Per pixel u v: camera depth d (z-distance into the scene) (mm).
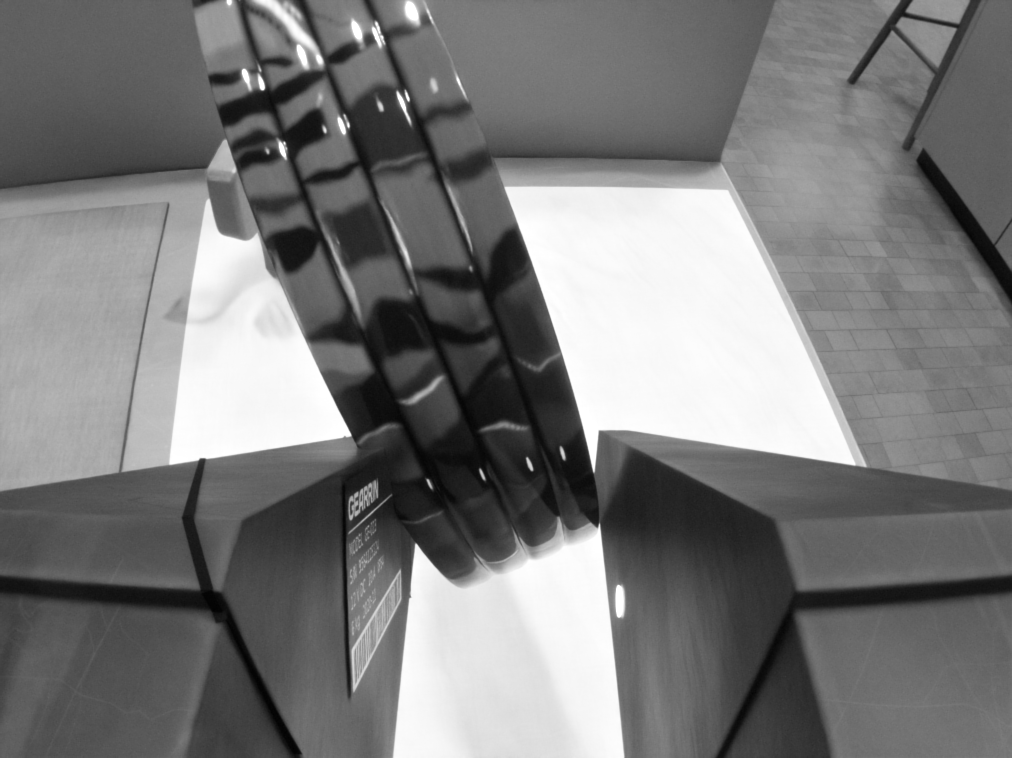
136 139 437
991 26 1530
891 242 1725
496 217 88
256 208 85
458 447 98
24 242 406
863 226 1745
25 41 364
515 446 100
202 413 356
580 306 421
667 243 461
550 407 98
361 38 86
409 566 118
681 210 482
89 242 410
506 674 300
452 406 95
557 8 414
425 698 291
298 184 86
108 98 409
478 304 90
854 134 2001
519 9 411
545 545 122
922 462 1345
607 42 436
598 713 294
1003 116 1554
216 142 451
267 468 71
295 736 52
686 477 66
